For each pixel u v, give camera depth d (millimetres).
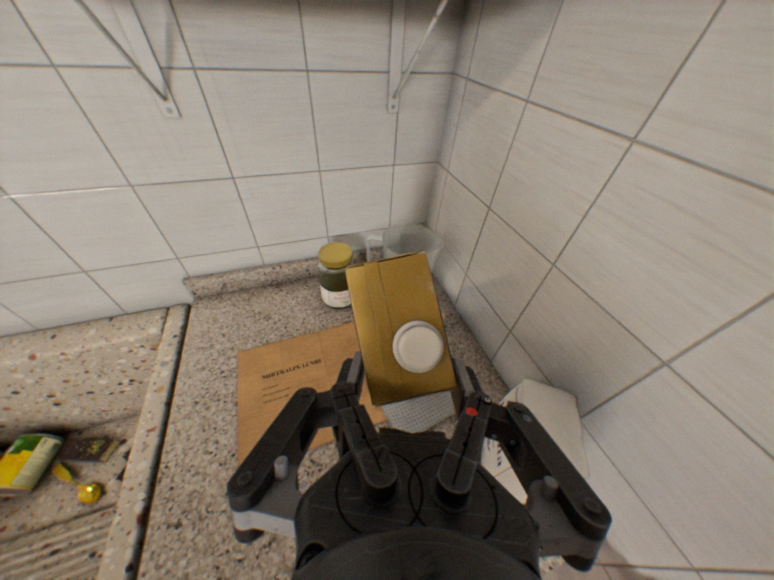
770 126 178
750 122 186
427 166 582
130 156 411
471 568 59
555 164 326
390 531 66
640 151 246
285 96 421
